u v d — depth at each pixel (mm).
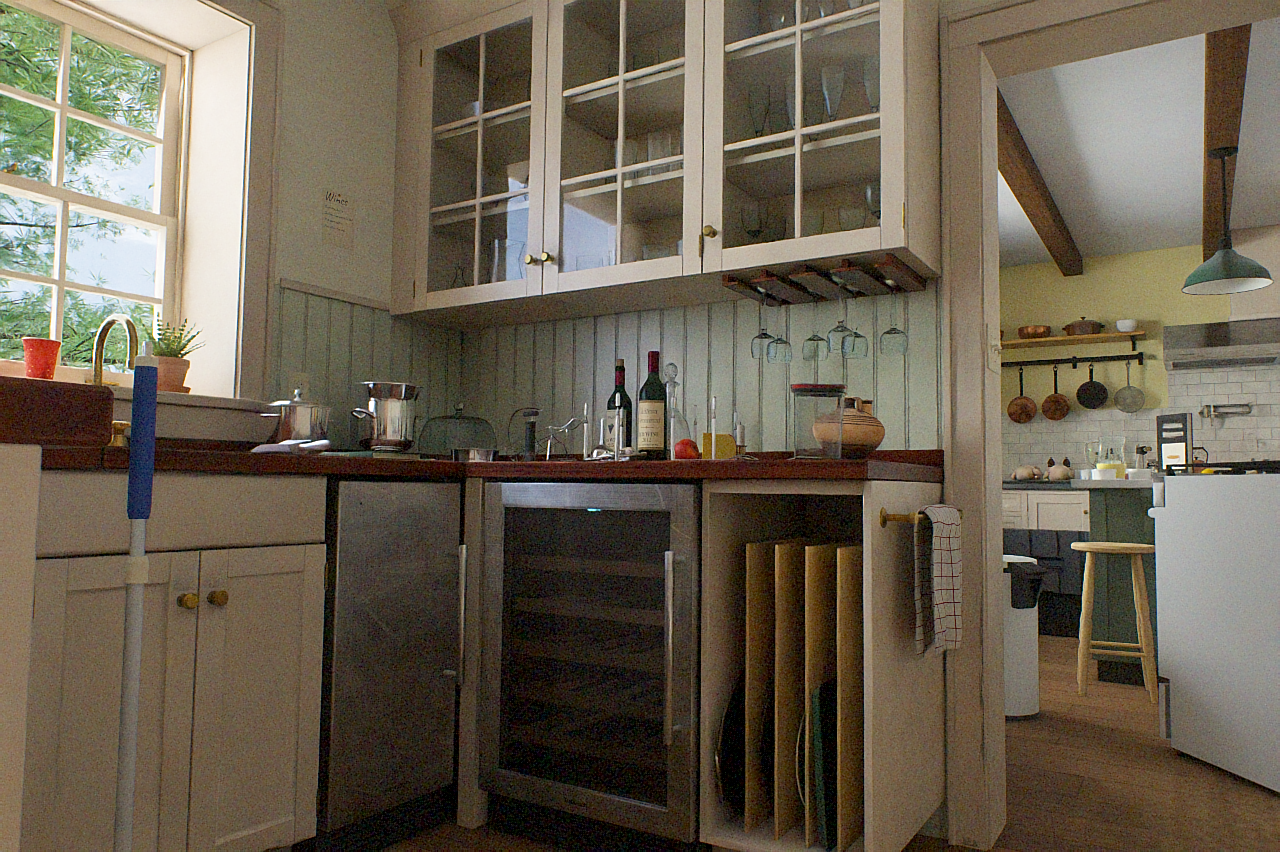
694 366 2632
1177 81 3640
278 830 1812
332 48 2701
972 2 2265
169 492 1636
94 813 1522
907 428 2287
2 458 529
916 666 1984
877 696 1742
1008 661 3340
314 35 2646
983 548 2156
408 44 2897
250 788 1771
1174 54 3417
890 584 1833
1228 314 5893
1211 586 2766
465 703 2240
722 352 2585
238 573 1750
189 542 1667
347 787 1952
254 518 1782
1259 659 2573
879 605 1767
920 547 1891
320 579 1913
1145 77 3608
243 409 2390
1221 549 2727
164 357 2293
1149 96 3780
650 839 1965
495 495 2218
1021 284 6592
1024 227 5666
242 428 2400
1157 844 2164
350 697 1964
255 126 2453
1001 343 6394
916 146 2080
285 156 2552
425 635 2158
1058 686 3922
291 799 1848
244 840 1748
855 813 1862
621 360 2643
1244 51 3128
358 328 2760
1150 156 4450
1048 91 3745
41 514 1455
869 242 2030
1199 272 3957
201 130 2556
